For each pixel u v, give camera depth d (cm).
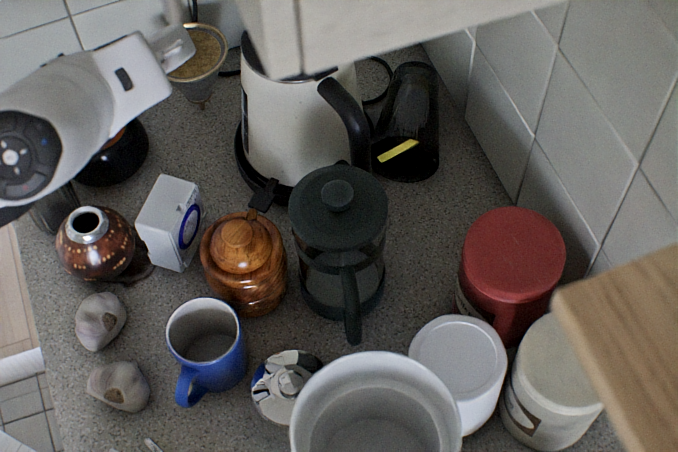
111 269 100.4
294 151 101.9
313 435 74.4
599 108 79.2
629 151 76.6
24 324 199.7
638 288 43.4
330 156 104.0
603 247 87.7
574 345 43.4
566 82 83.7
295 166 104.1
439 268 104.8
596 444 93.0
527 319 92.5
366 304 98.8
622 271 44.0
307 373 91.5
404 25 47.9
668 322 42.4
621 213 81.5
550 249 88.9
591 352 41.7
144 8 110.9
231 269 93.5
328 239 85.6
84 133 65.0
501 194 110.1
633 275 43.8
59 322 101.9
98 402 96.6
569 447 92.9
